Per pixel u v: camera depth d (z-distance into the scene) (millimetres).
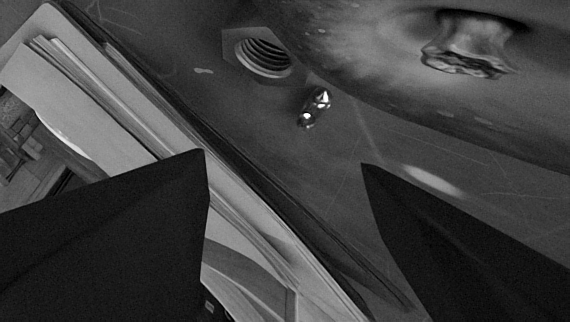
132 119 224
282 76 125
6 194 3747
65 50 213
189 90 211
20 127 448
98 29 208
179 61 194
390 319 257
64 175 7324
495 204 136
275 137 189
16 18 312
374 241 202
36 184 3873
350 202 189
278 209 235
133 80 195
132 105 215
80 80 219
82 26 209
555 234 134
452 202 146
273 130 185
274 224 210
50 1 190
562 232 132
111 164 341
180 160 53
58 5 189
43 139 771
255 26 116
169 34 181
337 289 229
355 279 238
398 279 214
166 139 221
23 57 255
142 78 199
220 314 2238
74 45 205
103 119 248
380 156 149
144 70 213
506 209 136
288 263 251
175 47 187
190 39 173
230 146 215
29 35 245
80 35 189
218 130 221
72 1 220
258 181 226
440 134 125
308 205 221
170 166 50
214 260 403
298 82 121
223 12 146
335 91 138
